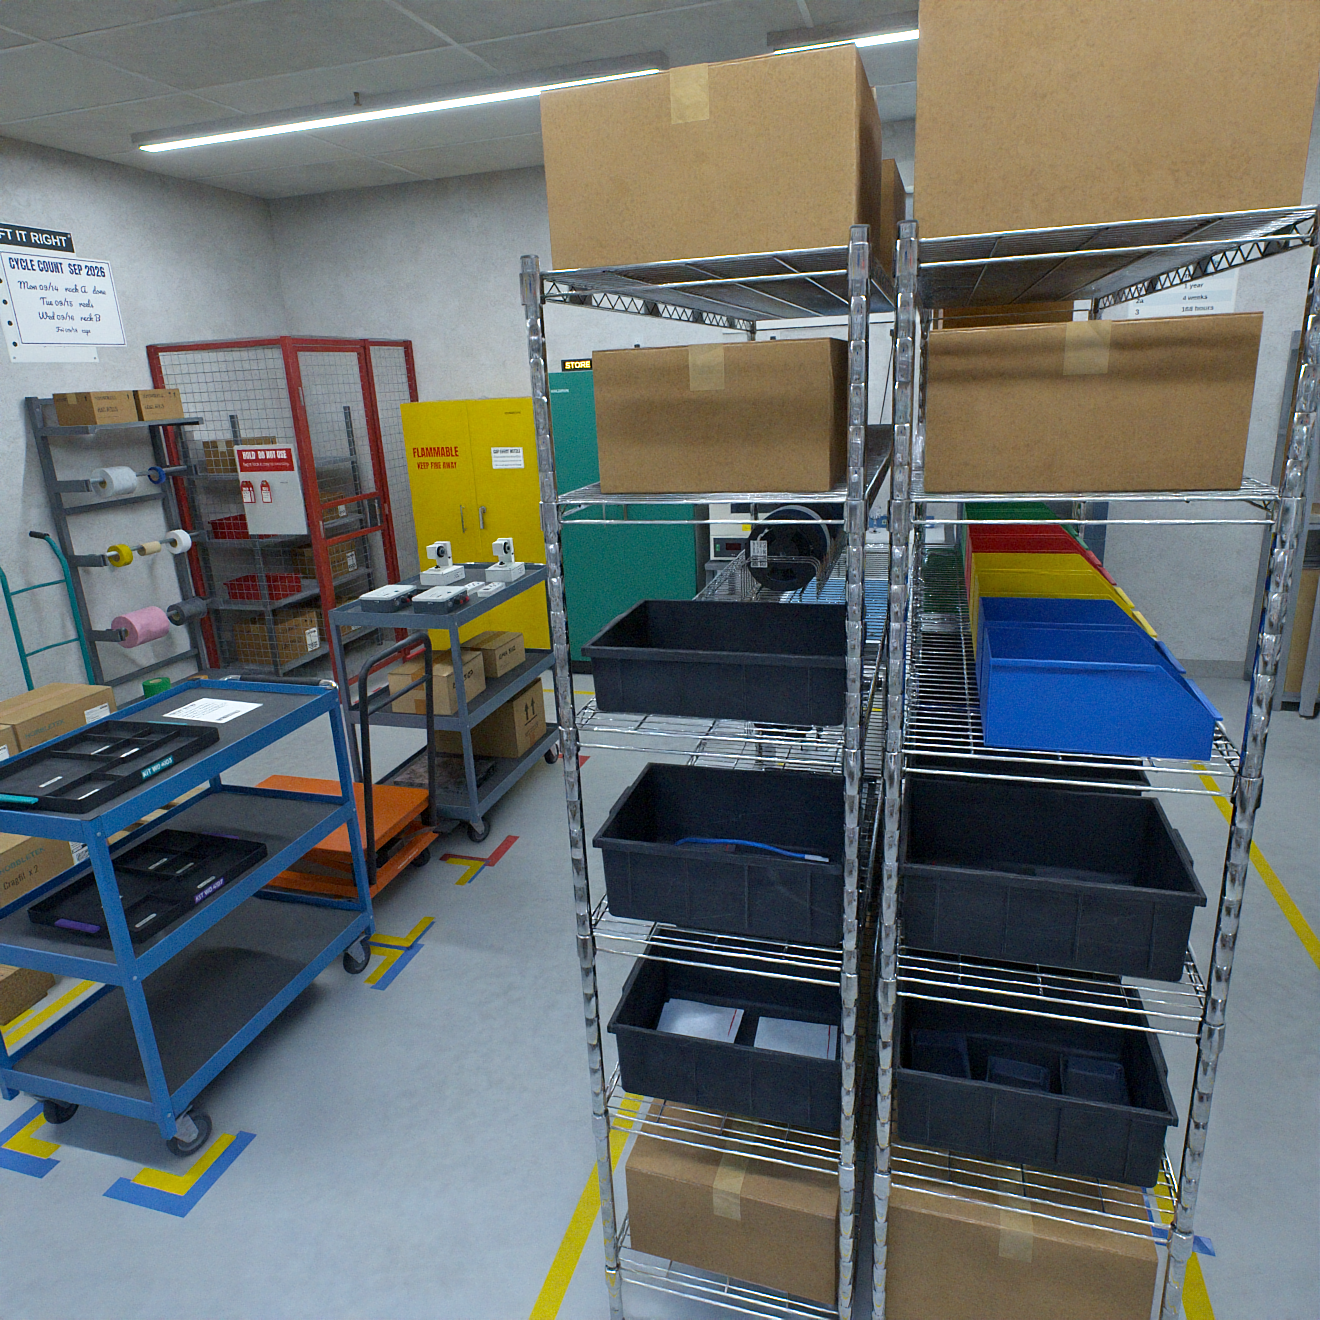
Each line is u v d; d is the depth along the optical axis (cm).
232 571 547.0
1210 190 97.1
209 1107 225.9
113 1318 175.1
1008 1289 143.8
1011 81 99.6
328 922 266.9
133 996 189.6
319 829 246.0
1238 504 459.4
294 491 478.8
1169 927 124.3
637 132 112.2
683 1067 153.2
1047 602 145.0
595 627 524.6
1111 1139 134.9
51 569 434.5
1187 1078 220.0
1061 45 97.4
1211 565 470.9
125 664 476.5
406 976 272.3
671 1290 162.8
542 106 114.7
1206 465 105.6
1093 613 143.4
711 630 160.8
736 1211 156.8
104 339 456.9
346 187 541.9
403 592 336.7
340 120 385.4
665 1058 153.7
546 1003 257.6
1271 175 95.2
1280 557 101.1
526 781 400.7
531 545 529.2
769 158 108.5
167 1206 198.8
